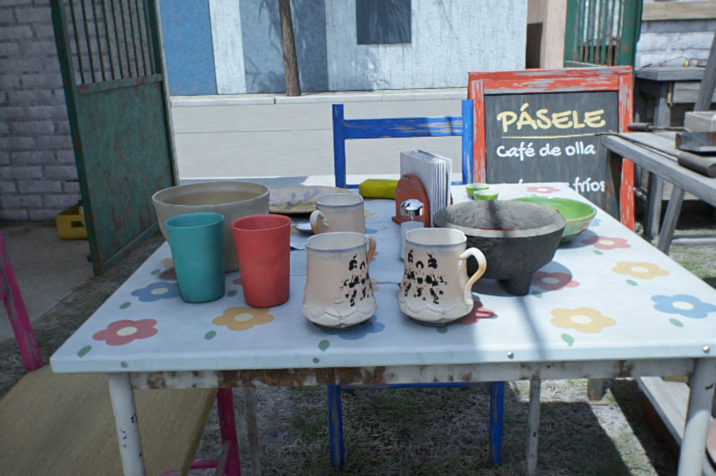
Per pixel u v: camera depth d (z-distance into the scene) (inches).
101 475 37.15
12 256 134.29
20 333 48.89
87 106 110.72
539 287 31.42
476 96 83.24
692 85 121.55
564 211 40.31
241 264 29.69
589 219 36.33
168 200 36.36
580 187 84.12
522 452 64.28
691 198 129.64
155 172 142.55
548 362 27.98
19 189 158.98
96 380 47.95
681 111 140.76
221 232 30.61
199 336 27.37
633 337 25.90
